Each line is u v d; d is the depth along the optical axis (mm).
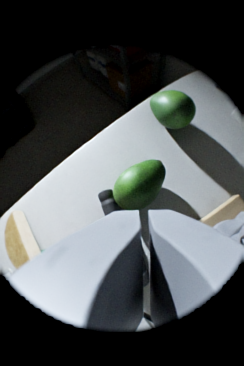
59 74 1630
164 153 248
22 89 1533
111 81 1121
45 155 1345
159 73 980
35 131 1445
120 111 1317
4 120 1198
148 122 267
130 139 264
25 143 1433
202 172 230
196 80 274
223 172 224
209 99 258
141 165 188
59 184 268
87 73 1342
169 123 217
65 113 1427
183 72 843
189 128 251
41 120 1468
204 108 255
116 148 265
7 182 1361
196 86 270
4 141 1300
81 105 1416
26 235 231
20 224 236
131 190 175
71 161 274
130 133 267
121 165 256
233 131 235
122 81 994
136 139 262
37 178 1302
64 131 1372
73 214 250
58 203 259
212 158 232
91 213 245
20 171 1359
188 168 235
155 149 252
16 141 1468
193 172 232
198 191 224
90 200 251
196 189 226
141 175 176
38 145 1391
